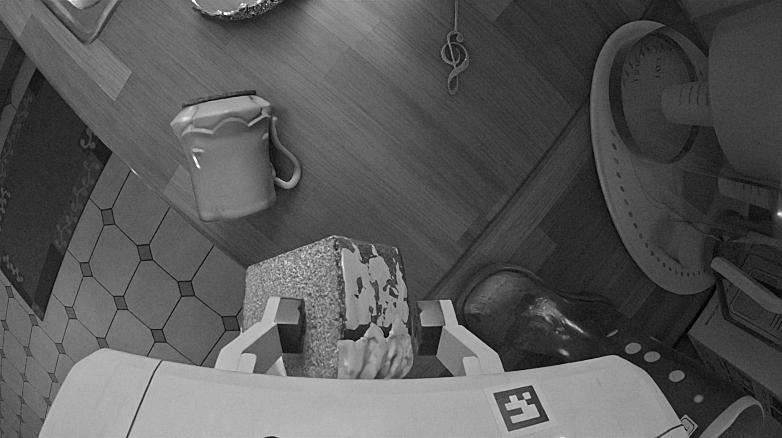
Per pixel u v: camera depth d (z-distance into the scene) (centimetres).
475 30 30.1
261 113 24.8
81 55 26.4
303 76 29.7
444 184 32.8
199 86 28.9
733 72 15.9
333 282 13.9
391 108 31.0
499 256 34.7
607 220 35.2
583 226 35.1
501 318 31.5
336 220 32.5
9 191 106.7
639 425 7.4
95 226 116.2
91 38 26.0
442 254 34.1
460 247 34.1
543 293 32.0
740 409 12.6
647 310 38.7
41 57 25.5
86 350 126.4
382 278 15.0
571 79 31.8
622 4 30.5
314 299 14.6
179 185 30.5
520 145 32.7
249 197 25.4
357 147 31.4
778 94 12.2
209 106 22.3
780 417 23.2
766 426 26.7
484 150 32.5
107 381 7.7
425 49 30.2
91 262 118.8
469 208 33.4
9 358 123.1
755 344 28.8
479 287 32.4
